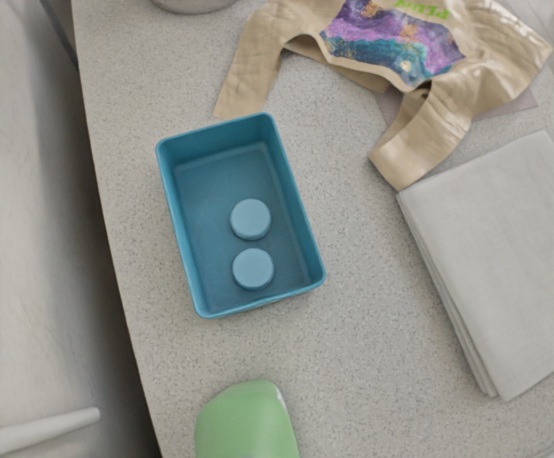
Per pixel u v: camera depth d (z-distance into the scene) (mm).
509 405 435
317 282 427
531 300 419
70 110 728
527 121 521
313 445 427
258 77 527
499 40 539
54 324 453
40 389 378
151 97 524
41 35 648
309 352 451
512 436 427
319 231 483
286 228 479
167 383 441
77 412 401
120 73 533
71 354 473
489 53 535
